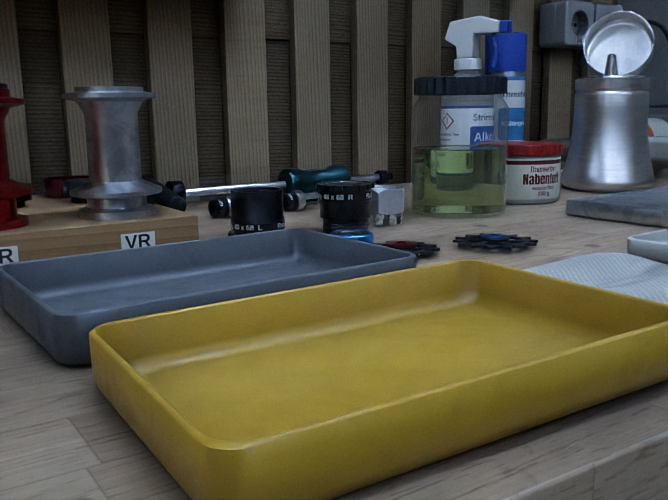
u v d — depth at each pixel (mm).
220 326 312
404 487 209
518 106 1018
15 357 325
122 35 828
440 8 1048
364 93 998
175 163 865
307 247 504
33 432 248
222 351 312
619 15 980
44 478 217
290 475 188
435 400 211
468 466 220
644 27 980
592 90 894
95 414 262
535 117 1214
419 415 209
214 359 307
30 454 232
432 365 293
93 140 514
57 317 303
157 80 839
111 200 517
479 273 378
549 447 232
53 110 800
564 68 1207
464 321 350
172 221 520
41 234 473
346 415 196
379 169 1031
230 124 897
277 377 285
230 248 482
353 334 335
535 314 347
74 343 304
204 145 902
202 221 717
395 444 205
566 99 1221
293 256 509
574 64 1246
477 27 940
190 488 194
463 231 636
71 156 799
